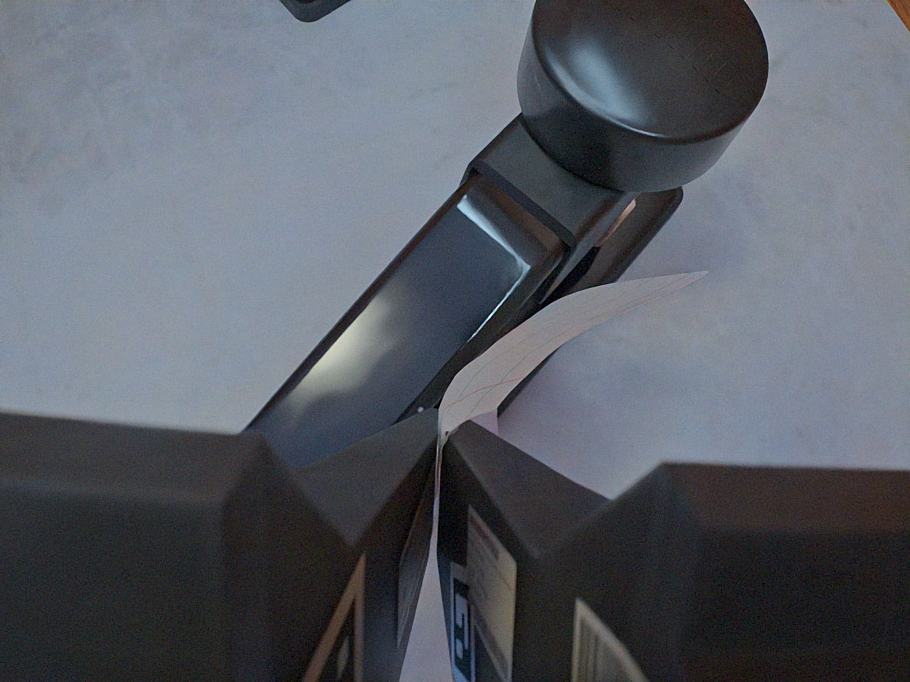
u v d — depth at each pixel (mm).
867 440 208
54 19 233
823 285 220
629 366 211
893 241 226
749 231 224
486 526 64
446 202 154
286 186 220
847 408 211
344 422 148
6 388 200
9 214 213
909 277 223
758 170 229
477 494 69
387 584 65
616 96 131
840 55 244
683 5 135
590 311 121
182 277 211
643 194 213
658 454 205
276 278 212
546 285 164
